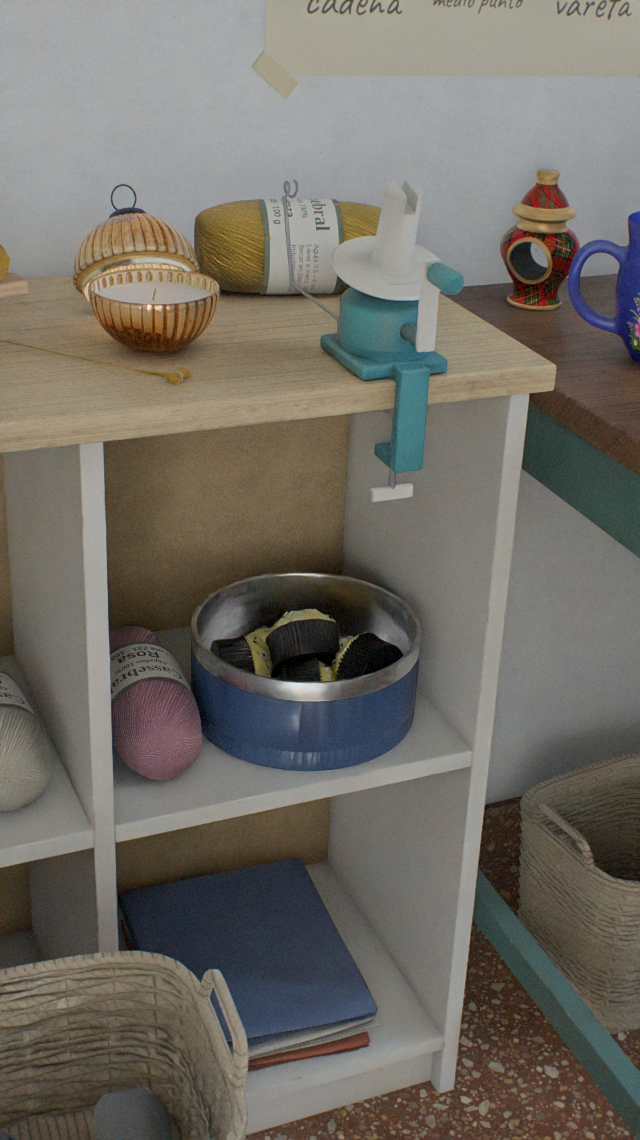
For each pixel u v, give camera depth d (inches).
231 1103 37.70
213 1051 39.35
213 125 52.07
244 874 63.87
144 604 58.53
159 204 52.56
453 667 53.00
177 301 44.45
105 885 48.69
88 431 40.02
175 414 40.82
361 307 42.83
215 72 51.29
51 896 57.34
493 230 58.30
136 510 56.56
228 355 44.67
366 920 64.74
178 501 57.10
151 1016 42.92
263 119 52.69
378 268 42.91
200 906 62.02
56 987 42.13
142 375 42.77
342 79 53.18
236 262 48.79
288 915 61.75
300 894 62.84
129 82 50.29
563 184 58.63
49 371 42.76
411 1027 59.07
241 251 48.65
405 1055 58.28
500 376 44.48
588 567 67.96
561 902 62.08
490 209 57.84
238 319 47.91
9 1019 42.07
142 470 55.92
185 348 45.09
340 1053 57.67
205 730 52.34
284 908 62.11
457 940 56.43
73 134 50.32
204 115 51.79
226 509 58.09
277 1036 56.06
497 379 44.48
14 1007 41.84
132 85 50.37
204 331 46.65
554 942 63.65
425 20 53.38
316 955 59.68
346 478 59.65
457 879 55.29
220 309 48.80
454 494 50.96
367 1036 57.92
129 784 49.85
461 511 50.65
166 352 44.68
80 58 49.32
